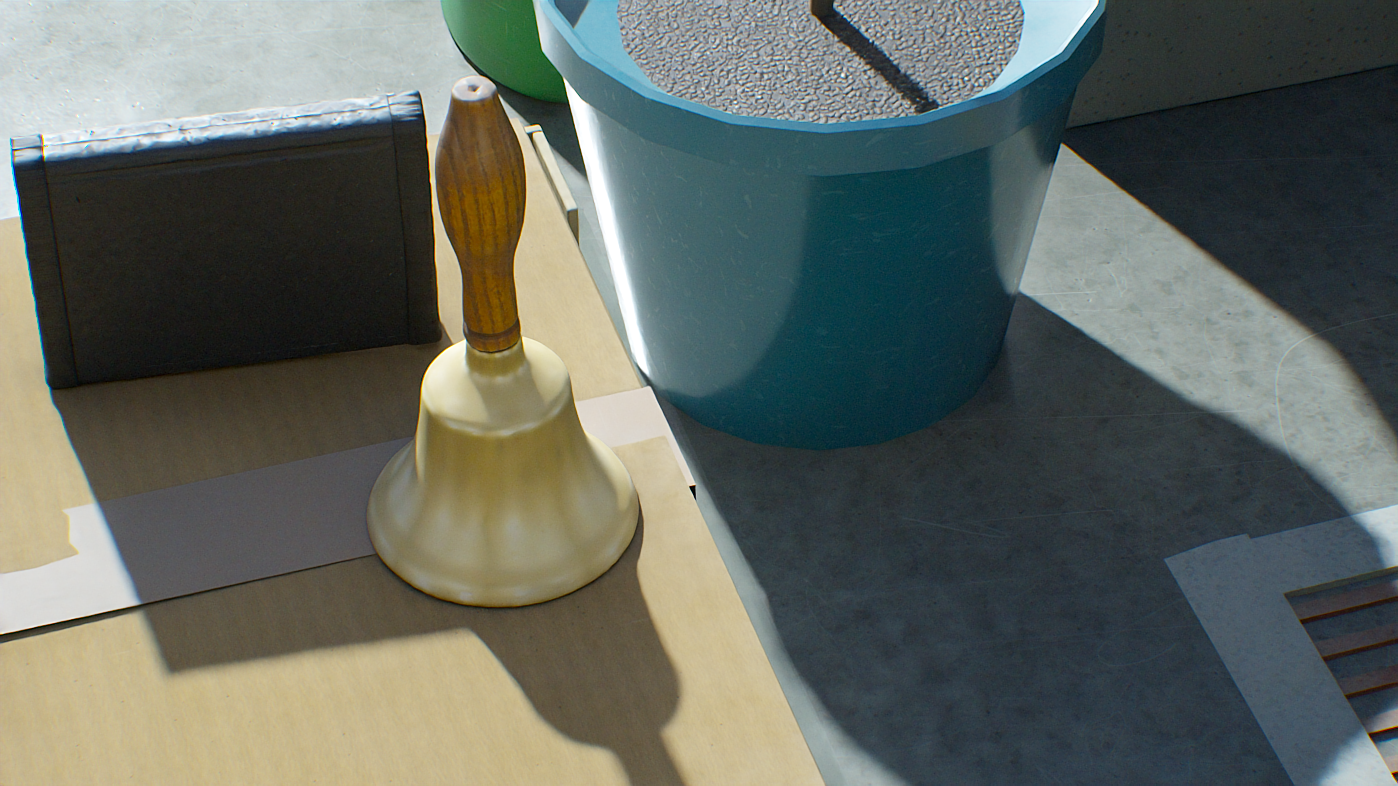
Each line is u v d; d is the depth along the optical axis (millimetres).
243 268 1172
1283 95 2399
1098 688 2000
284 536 1138
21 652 1103
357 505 1149
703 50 2055
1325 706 1981
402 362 1202
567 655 1099
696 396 2144
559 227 1253
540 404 1100
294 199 1158
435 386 1106
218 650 1103
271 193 1155
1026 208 2078
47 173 1135
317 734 1076
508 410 1097
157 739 1075
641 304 2124
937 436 2153
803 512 2105
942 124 1951
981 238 2053
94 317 1174
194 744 1074
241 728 1078
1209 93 2387
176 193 1149
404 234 1174
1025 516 2102
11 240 1249
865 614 2044
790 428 2133
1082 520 2099
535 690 1089
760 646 1102
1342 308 2238
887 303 2054
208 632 1108
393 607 1115
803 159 1952
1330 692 1989
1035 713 1986
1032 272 2264
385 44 2445
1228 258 2274
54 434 1174
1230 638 2025
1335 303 2241
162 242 1160
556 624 1109
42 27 2464
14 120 2386
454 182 1049
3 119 2387
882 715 1986
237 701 1087
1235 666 2010
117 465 1163
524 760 1068
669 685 1090
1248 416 2165
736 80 2034
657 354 2149
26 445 1170
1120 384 2186
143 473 1160
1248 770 1954
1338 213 2307
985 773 1954
